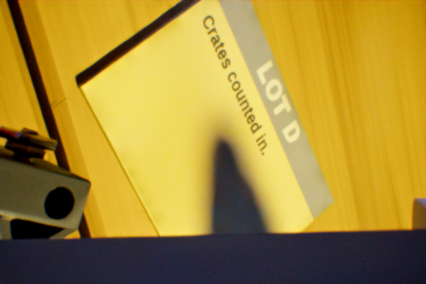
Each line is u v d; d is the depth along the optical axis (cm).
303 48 29.0
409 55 31.6
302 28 28.8
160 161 26.6
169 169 26.8
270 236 6.2
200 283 5.5
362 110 30.9
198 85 26.8
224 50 27.1
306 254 5.9
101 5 24.9
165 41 25.9
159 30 25.8
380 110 31.3
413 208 12.7
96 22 24.9
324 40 29.4
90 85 24.9
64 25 24.4
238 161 28.1
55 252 6.0
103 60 25.2
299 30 28.8
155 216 26.8
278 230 29.5
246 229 28.8
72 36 24.6
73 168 25.6
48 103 25.0
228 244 6.1
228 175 28.0
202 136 27.2
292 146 29.2
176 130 26.7
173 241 6.2
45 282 5.6
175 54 26.2
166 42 25.9
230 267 5.7
